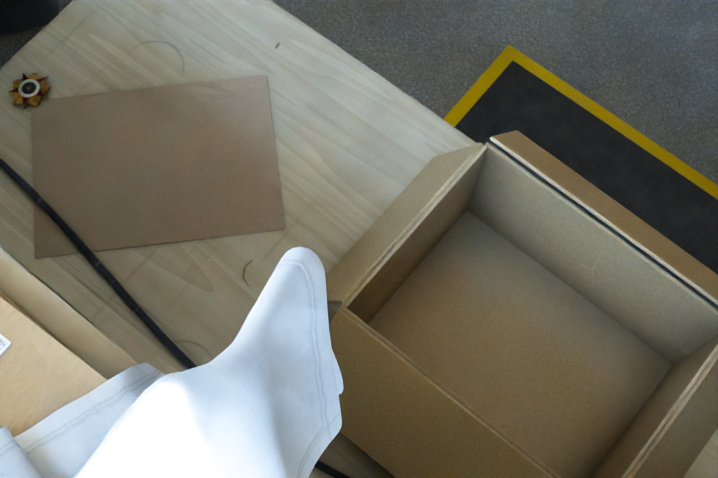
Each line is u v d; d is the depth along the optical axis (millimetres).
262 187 987
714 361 778
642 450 754
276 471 290
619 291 886
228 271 957
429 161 929
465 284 953
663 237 885
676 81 2073
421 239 872
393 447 800
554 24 2117
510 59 2079
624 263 837
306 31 1054
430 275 955
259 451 282
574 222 842
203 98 1020
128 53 1041
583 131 2021
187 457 271
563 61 2085
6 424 448
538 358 928
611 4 2138
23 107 1009
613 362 928
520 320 941
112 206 977
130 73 1033
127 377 459
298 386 323
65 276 952
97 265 949
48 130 1004
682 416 770
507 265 960
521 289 952
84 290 948
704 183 1987
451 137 1013
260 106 1018
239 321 940
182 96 1020
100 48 1043
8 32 2087
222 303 946
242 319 940
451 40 2097
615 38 2108
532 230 912
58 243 962
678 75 2078
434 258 961
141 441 252
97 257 960
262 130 1009
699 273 840
